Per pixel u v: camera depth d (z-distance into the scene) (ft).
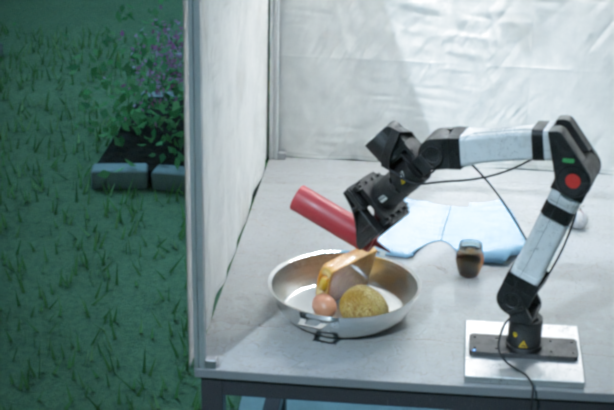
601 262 9.839
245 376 8.403
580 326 8.965
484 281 9.544
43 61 22.699
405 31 11.099
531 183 11.153
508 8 10.929
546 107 11.209
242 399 13.265
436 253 9.941
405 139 8.340
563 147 7.859
